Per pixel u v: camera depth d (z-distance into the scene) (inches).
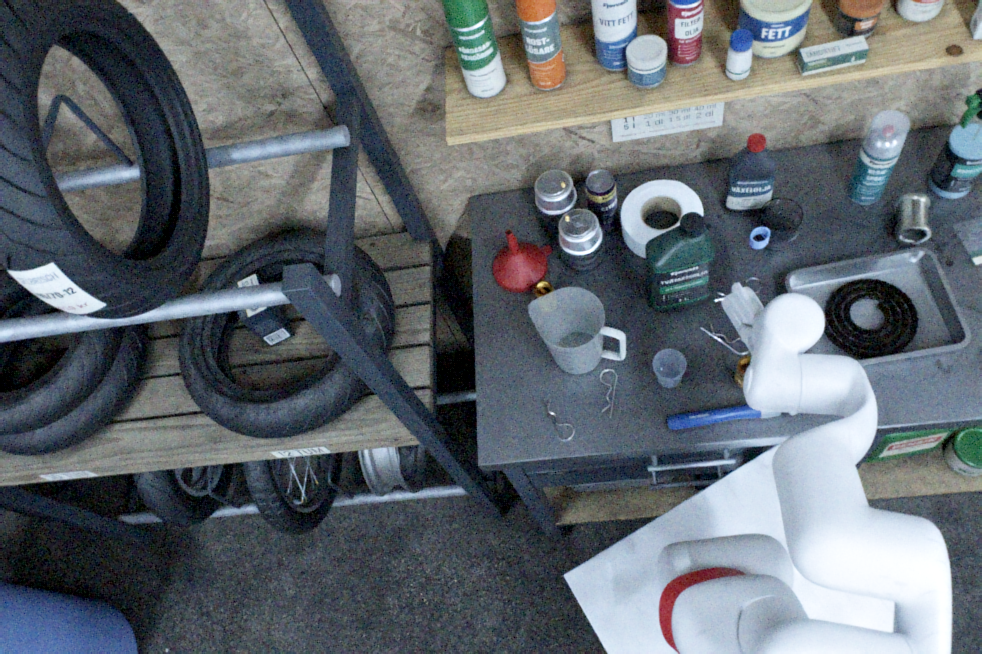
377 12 48.18
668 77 45.90
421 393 61.62
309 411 58.46
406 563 87.39
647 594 50.91
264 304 44.19
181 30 48.85
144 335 67.23
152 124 48.84
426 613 84.51
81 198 63.93
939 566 28.06
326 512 82.84
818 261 56.60
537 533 86.02
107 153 59.05
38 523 98.96
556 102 46.73
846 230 57.27
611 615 50.76
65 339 71.25
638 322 57.24
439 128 57.94
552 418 55.21
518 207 64.02
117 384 64.26
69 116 55.33
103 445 65.28
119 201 64.49
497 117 47.12
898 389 51.37
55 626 78.04
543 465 55.28
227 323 67.30
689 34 43.84
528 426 55.29
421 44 50.61
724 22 46.96
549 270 60.73
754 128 59.29
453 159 61.25
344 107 51.15
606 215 58.77
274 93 54.06
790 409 37.58
